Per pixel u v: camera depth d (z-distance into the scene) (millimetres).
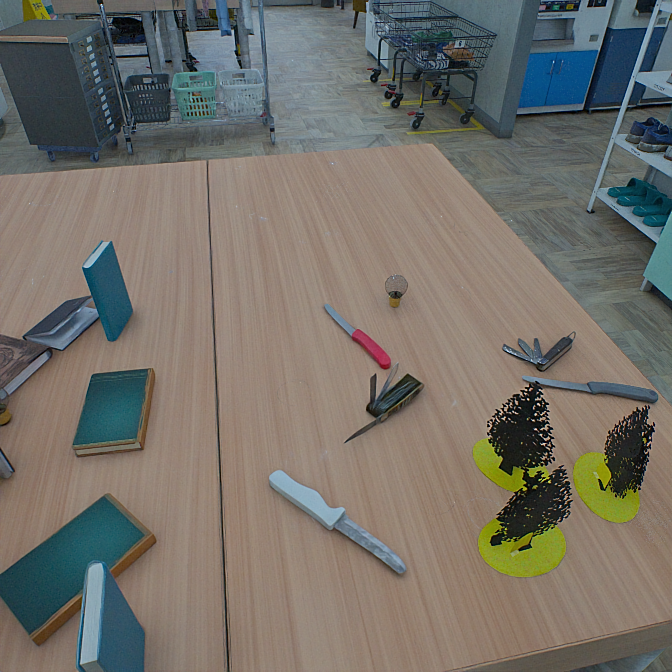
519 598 657
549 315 1086
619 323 2310
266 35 6664
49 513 745
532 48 3974
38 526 730
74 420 874
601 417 879
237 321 1071
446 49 3735
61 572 661
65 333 1023
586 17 3907
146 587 667
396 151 1748
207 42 6373
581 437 847
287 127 4160
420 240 1313
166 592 662
